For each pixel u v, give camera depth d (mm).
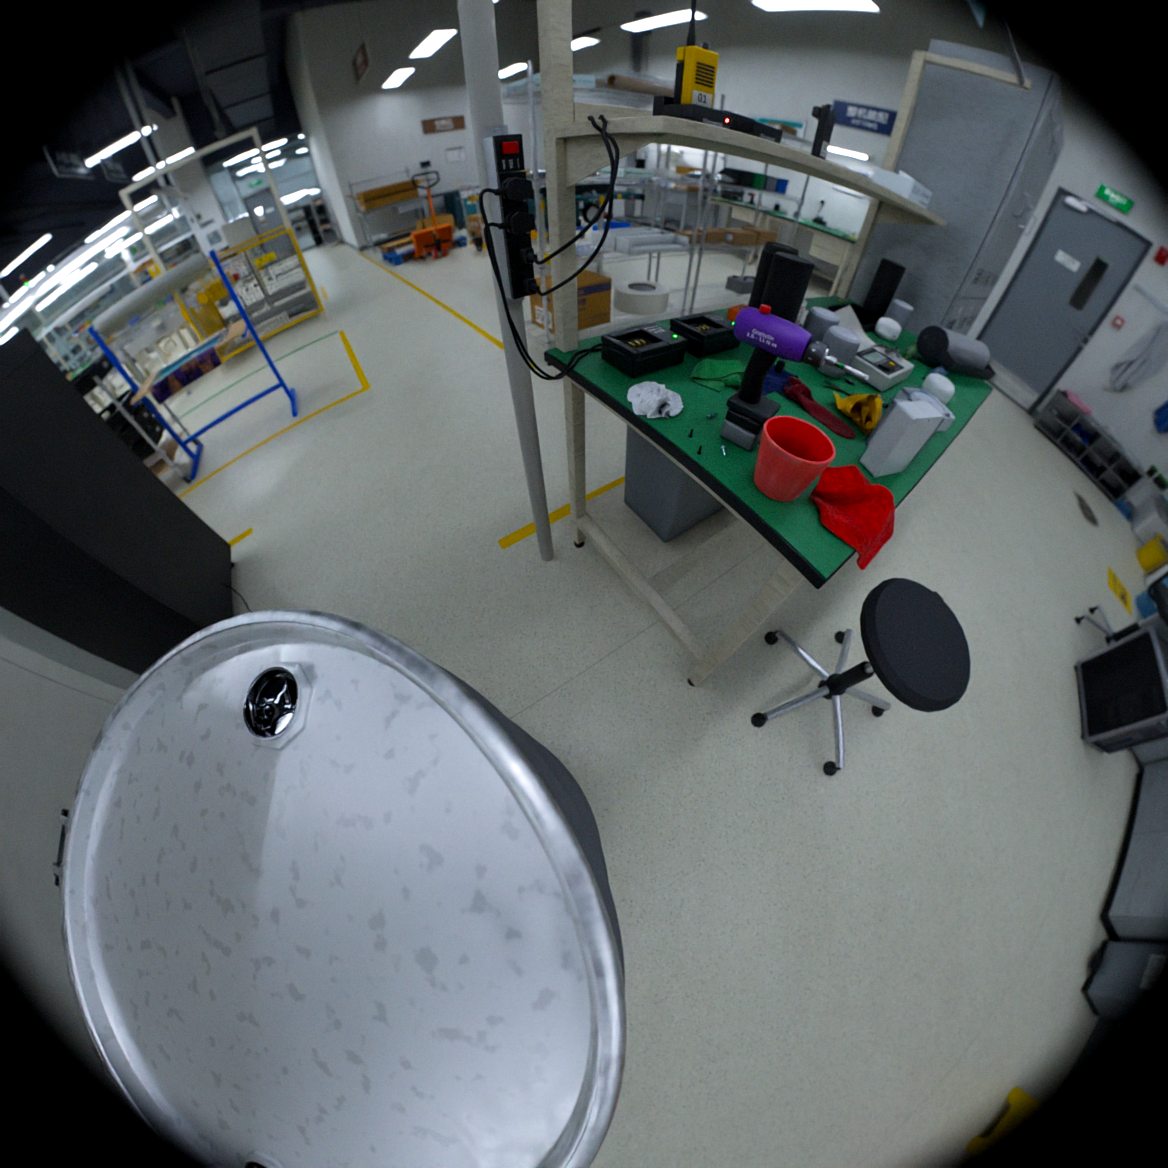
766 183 1812
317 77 2414
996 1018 390
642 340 687
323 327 2902
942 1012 474
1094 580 1279
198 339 2918
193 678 286
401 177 4654
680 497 962
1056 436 2099
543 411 1850
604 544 1178
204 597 1023
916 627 670
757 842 868
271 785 242
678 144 424
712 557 1366
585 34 2787
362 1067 127
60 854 140
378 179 4464
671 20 1653
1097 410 1660
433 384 2053
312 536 1451
